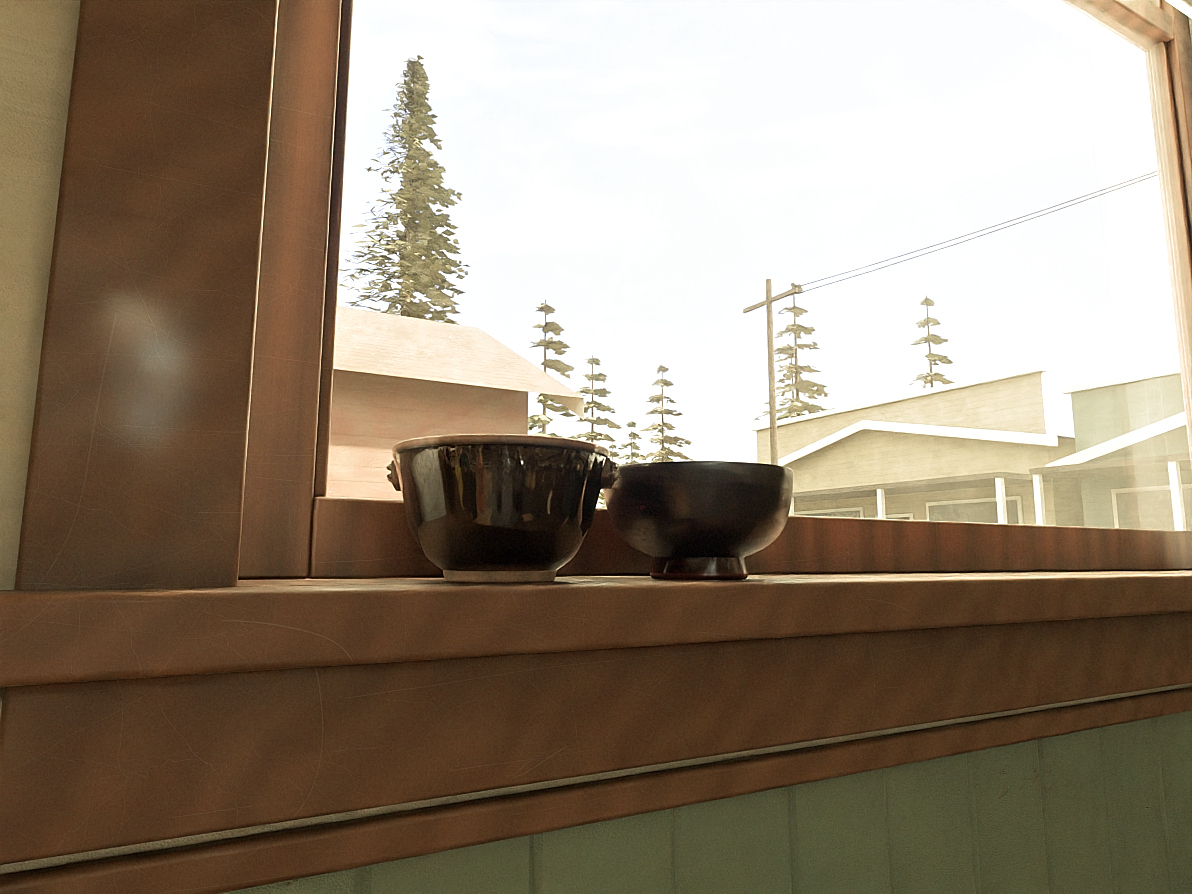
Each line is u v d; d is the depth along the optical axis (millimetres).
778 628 445
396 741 369
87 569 316
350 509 484
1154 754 706
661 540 477
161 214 347
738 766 466
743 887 467
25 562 306
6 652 271
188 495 338
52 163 341
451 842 376
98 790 310
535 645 370
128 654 289
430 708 379
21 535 308
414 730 374
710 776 454
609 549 572
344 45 534
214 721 333
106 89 342
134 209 342
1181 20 1191
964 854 566
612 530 575
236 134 367
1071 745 646
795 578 523
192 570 335
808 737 495
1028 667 615
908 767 549
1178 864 702
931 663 560
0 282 326
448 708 383
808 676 501
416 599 345
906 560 729
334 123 513
